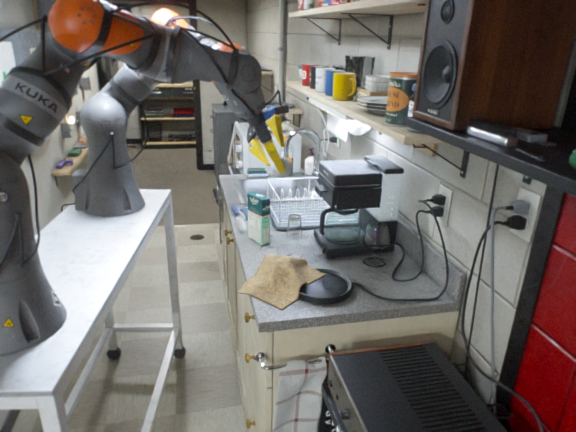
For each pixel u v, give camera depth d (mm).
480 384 1288
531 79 865
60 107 1034
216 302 2995
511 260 1133
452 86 862
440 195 1401
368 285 1430
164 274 3320
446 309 1354
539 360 1059
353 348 1332
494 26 811
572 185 594
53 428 973
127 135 7049
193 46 1162
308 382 1270
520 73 855
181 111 6732
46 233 1648
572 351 964
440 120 908
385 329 1332
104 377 2321
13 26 2325
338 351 1324
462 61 825
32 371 986
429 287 1428
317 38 2632
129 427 2034
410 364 1179
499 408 1199
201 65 1171
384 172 1519
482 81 845
